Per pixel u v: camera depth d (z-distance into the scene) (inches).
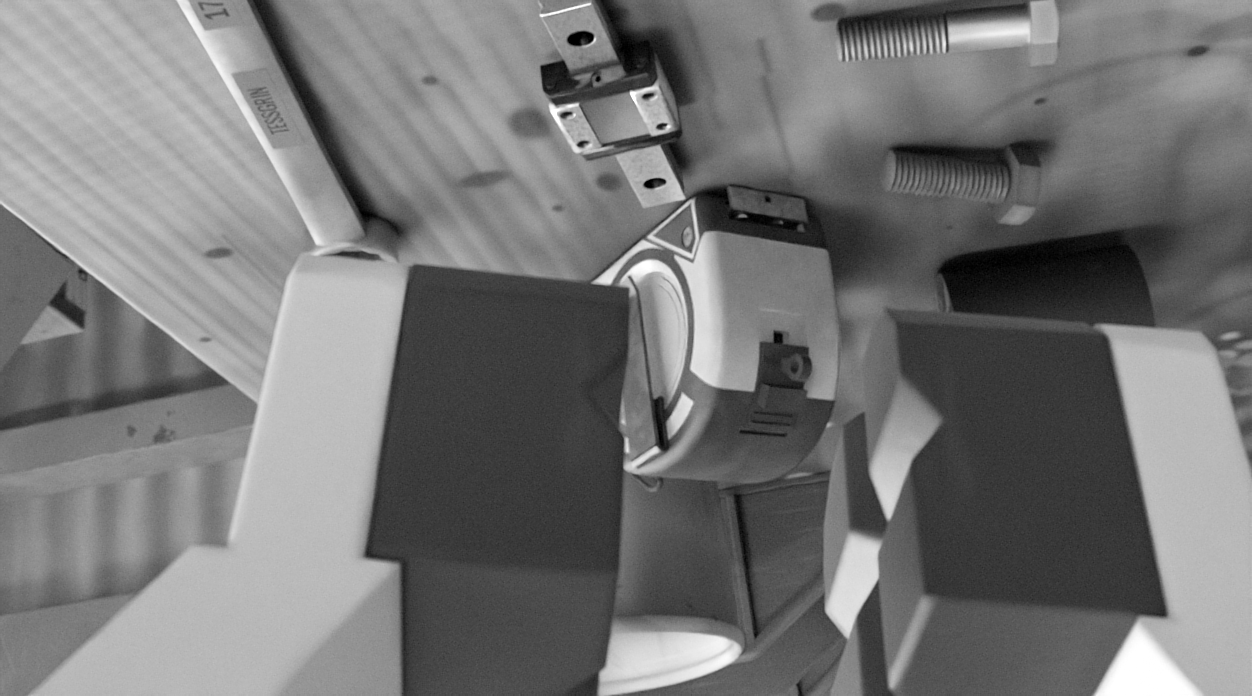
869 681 2.87
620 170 18.11
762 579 28.22
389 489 2.52
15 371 91.74
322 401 2.62
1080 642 2.56
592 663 2.65
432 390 2.66
